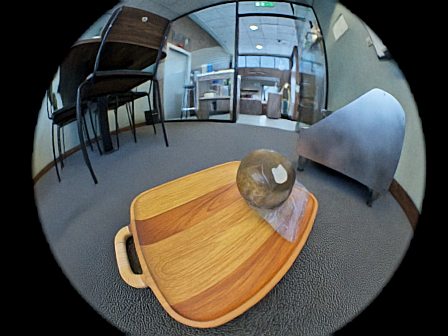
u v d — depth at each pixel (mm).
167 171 406
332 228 186
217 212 241
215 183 337
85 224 126
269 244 172
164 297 72
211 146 679
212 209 248
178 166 445
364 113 171
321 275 102
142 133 1190
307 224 190
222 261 146
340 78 725
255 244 174
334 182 358
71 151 648
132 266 109
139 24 144
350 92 622
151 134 1078
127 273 82
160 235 174
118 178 336
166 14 773
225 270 132
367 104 150
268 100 3657
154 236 169
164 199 262
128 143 799
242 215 235
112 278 67
